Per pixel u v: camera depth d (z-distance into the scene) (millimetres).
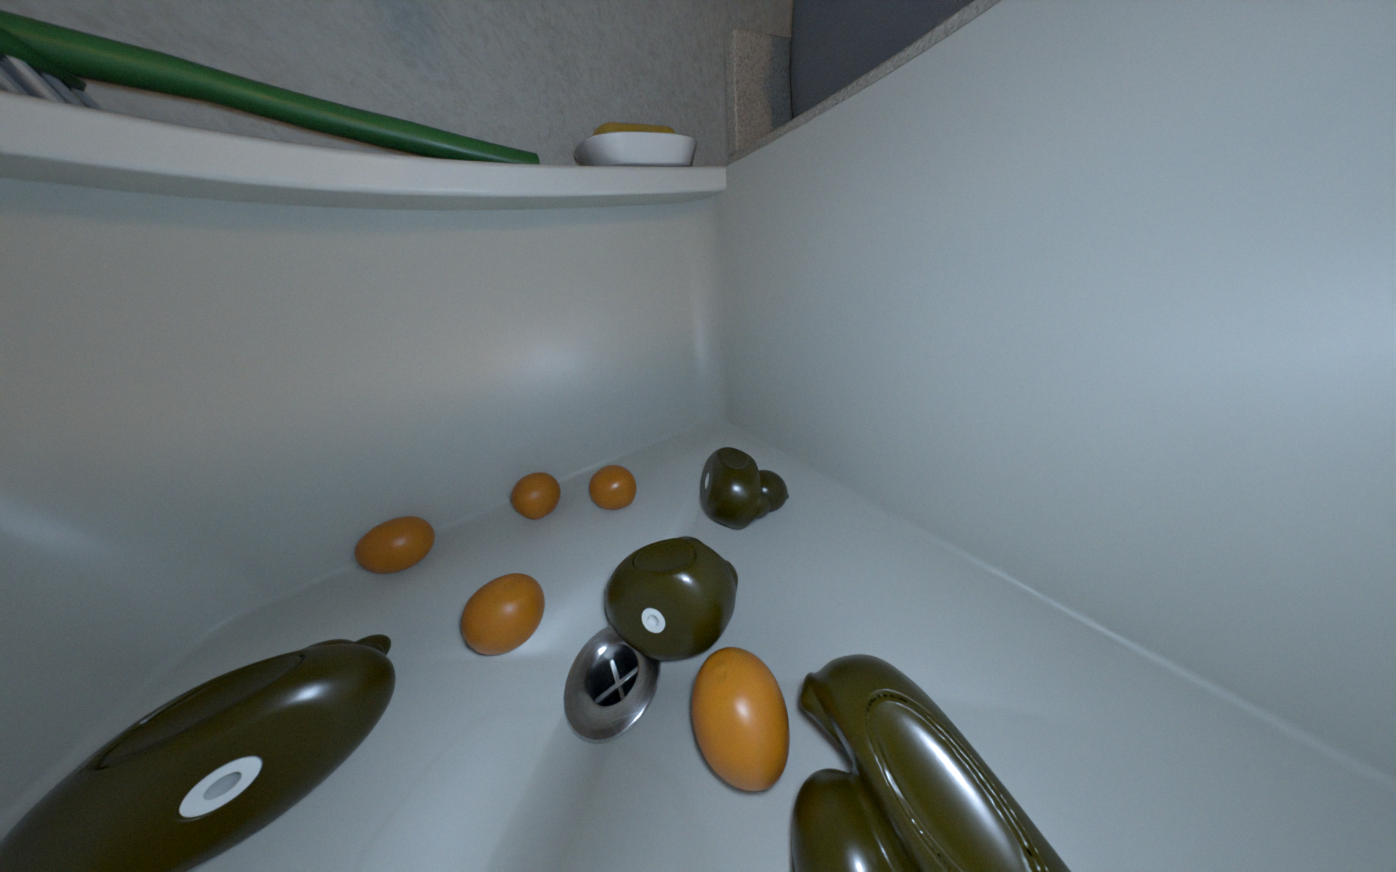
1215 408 156
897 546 266
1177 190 149
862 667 144
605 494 320
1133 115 153
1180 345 157
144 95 244
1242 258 144
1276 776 165
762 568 263
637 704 194
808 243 286
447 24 287
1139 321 162
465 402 334
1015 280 188
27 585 245
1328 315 138
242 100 222
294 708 176
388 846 170
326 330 274
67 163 190
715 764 148
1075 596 211
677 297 420
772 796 160
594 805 165
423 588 294
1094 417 180
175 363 249
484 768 184
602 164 300
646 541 304
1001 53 176
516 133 324
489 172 251
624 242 366
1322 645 162
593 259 355
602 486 321
